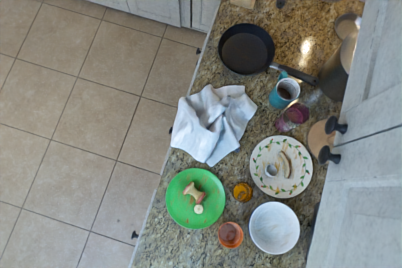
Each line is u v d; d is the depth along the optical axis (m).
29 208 1.858
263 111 1.046
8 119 1.971
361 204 0.369
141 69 2.048
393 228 0.296
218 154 1.012
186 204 0.973
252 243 0.957
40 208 1.859
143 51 2.075
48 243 1.818
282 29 1.110
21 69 2.042
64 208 1.859
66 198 1.872
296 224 0.899
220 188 0.979
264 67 1.057
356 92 0.471
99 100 2.001
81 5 2.143
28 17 2.121
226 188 0.992
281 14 1.122
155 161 1.922
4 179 1.893
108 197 1.875
